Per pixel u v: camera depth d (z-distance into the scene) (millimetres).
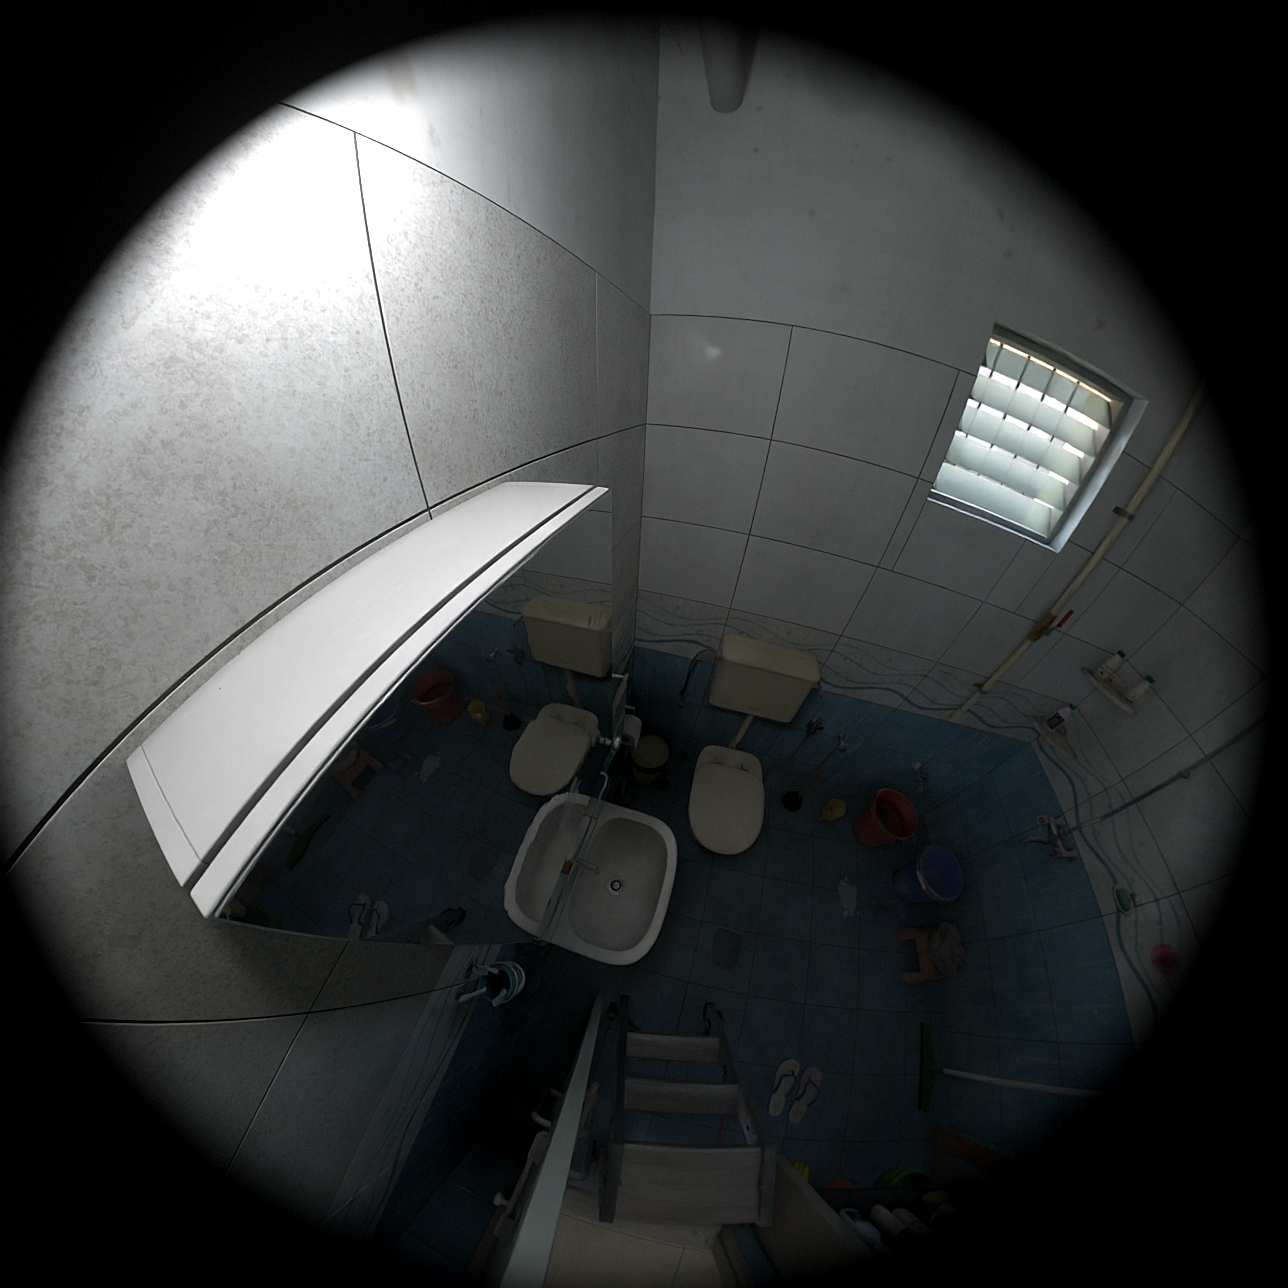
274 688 121
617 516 813
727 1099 566
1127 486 372
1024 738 1034
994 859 1038
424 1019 363
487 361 262
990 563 712
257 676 126
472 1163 520
